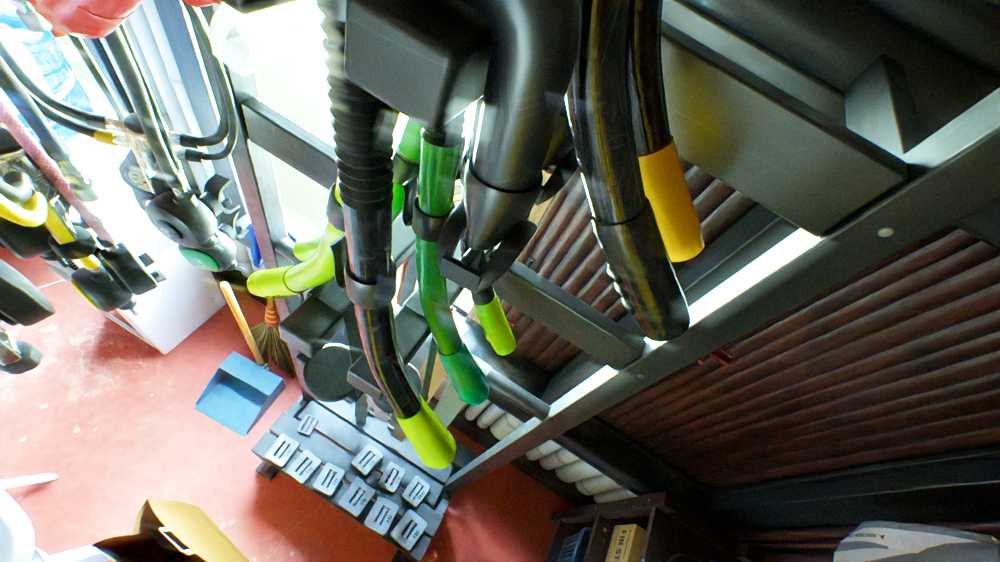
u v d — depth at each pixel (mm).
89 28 217
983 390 717
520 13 112
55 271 1423
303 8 3306
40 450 1521
